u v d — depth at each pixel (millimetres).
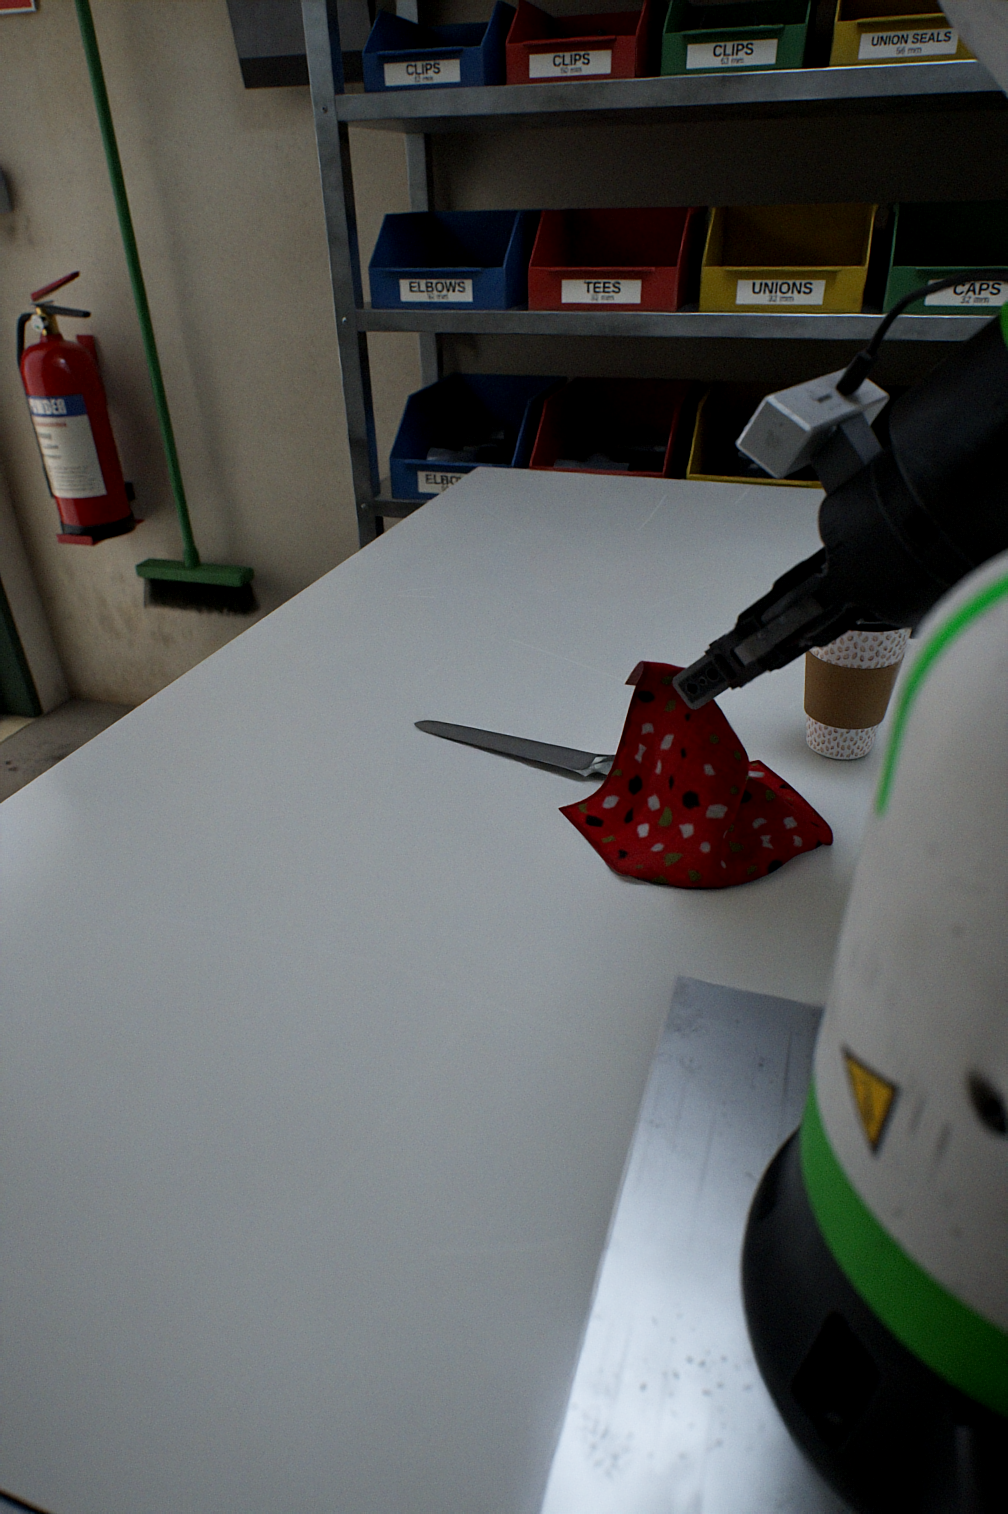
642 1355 289
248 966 453
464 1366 296
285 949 463
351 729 653
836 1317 259
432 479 1487
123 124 1700
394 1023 420
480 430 1674
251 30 1505
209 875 515
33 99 1725
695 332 1261
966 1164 194
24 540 2255
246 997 436
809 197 1455
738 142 1446
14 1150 368
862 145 1403
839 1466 253
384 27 1280
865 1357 258
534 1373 294
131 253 1740
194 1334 306
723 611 821
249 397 1898
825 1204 251
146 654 2325
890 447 388
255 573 2109
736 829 523
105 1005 433
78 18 1567
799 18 1269
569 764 594
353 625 811
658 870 496
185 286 1820
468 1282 319
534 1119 375
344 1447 278
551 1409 285
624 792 555
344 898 496
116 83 1668
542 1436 279
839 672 565
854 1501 251
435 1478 271
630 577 898
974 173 1382
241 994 437
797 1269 270
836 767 597
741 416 1612
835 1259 249
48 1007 433
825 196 1449
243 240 1742
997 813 165
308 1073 397
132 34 1620
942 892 181
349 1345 303
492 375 1700
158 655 2315
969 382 340
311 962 455
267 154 1654
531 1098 384
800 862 514
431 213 1528
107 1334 307
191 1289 319
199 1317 311
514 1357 298
